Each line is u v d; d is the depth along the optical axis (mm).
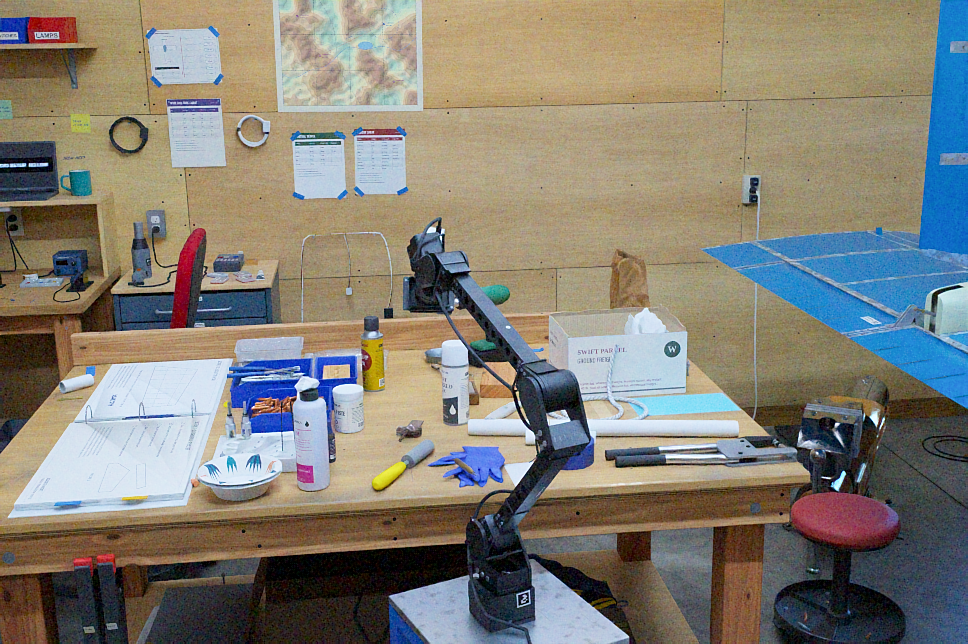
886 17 4826
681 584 3756
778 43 4799
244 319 4345
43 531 2186
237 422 2718
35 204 4361
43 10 4424
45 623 2314
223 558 2276
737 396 5186
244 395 2817
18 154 4515
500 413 2707
